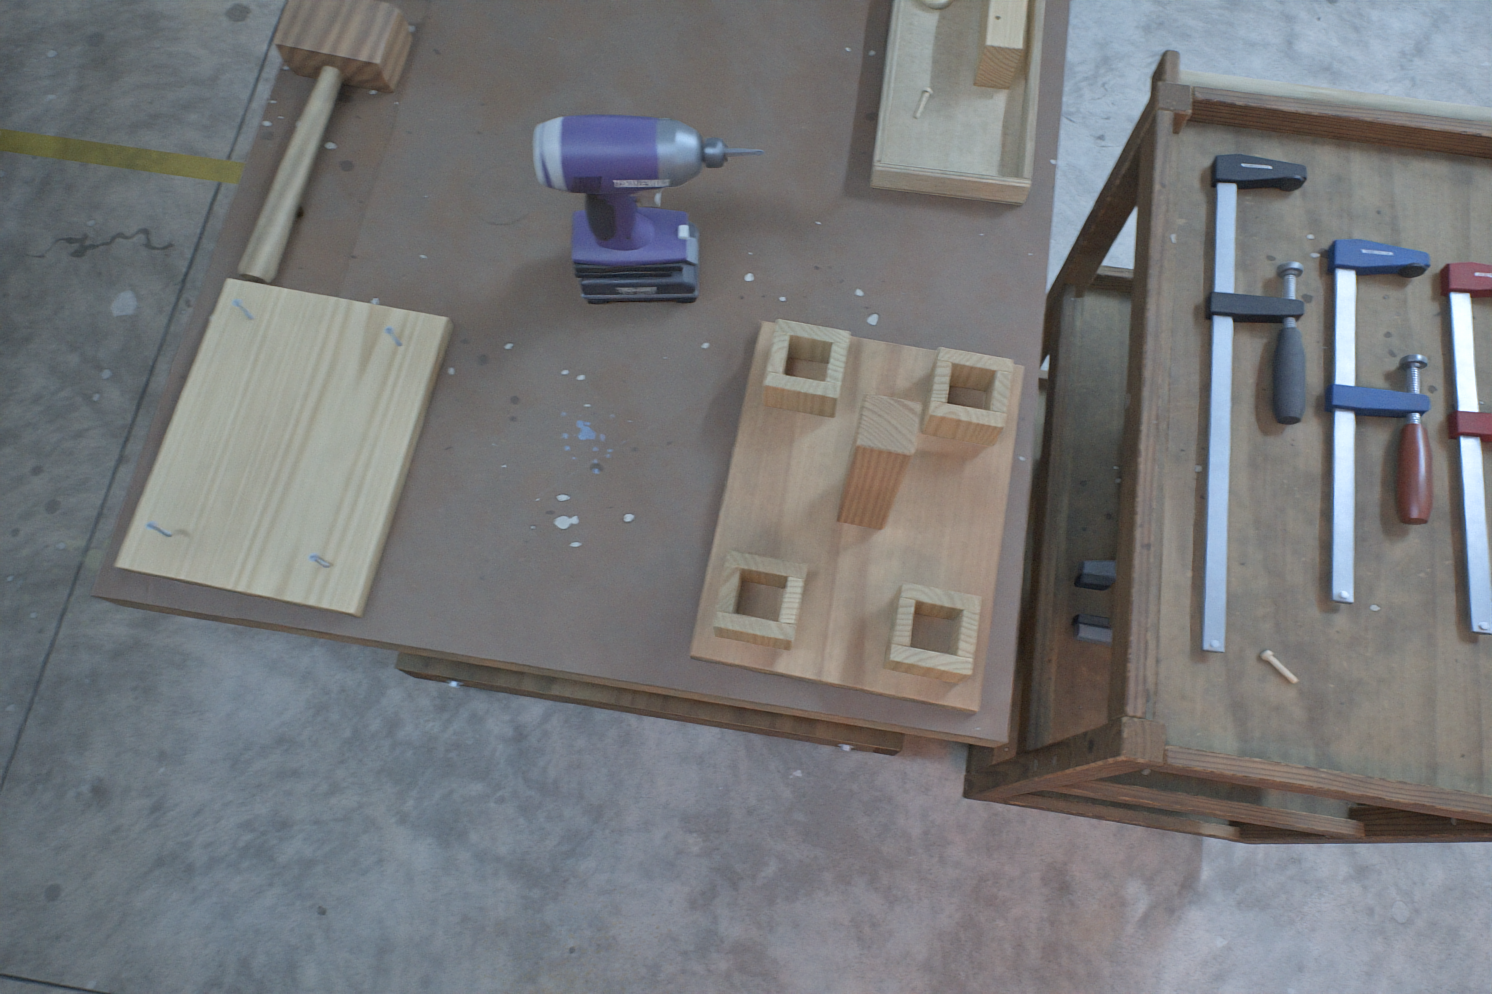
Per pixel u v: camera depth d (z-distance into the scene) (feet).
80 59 7.367
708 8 3.983
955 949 5.569
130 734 5.940
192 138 7.162
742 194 3.733
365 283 3.632
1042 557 4.520
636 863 5.712
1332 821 4.177
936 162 3.746
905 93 3.837
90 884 5.695
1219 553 3.337
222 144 7.146
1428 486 3.352
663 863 5.711
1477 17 7.406
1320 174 3.819
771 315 3.586
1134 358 3.581
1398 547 3.388
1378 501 3.437
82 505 6.360
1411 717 3.223
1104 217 4.416
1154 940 5.576
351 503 3.322
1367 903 5.625
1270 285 3.682
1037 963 5.545
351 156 3.791
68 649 6.091
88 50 7.391
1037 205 3.712
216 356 3.481
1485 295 3.633
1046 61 3.900
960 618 3.063
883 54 3.914
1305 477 3.464
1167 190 3.670
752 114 3.836
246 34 7.426
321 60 3.751
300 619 3.272
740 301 3.603
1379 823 4.079
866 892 5.659
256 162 3.785
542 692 5.475
